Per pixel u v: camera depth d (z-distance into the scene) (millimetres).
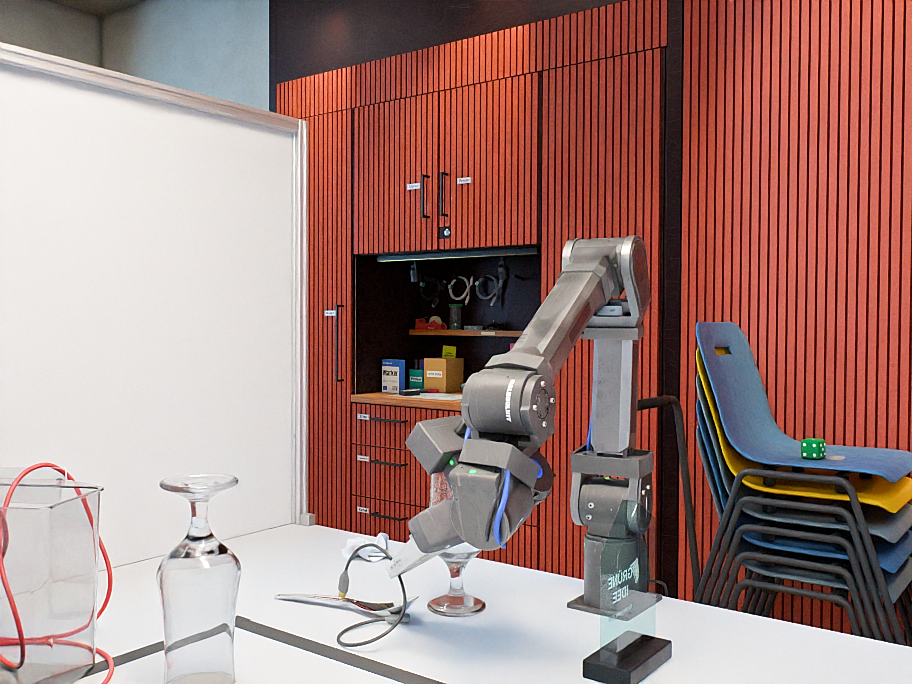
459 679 816
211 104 1274
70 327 1121
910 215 2392
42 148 1087
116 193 1170
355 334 3706
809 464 2107
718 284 2720
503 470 736
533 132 3122
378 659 863
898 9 2402
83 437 1138
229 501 1333
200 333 1284
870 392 2460
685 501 2670
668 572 2836
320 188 3782
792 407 2590
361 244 3639
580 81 3004
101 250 1154
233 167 1328
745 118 2662
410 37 3462
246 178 1349
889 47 2417
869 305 2458
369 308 3766
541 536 3127
